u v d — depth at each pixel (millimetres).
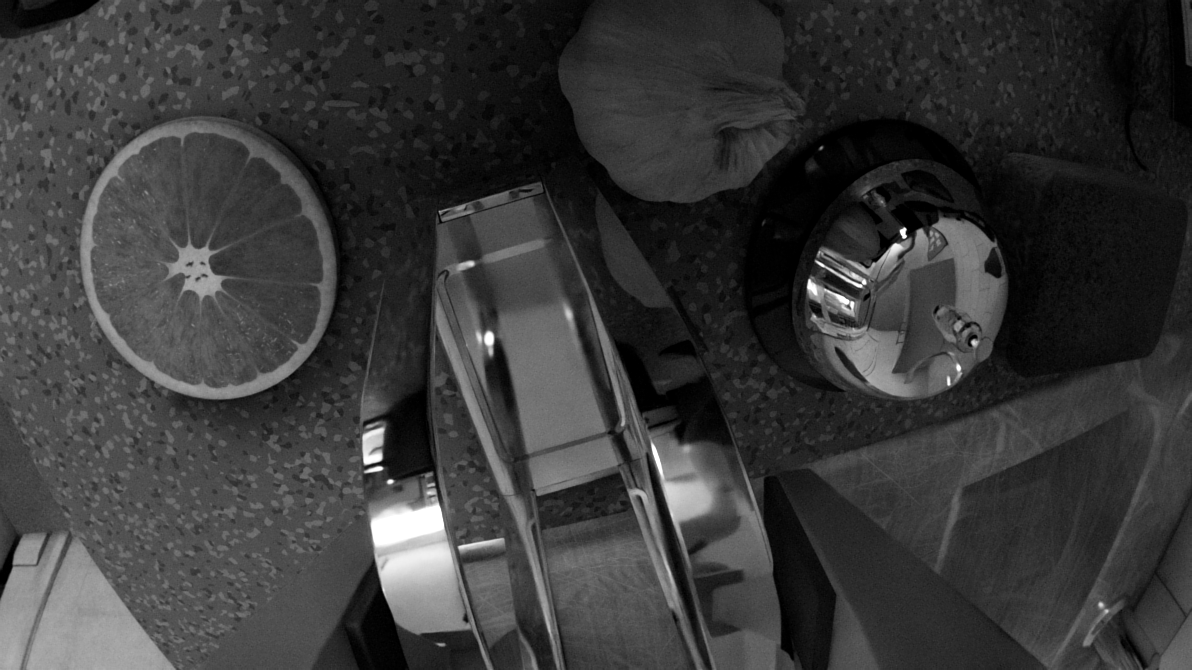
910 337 161
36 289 157
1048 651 393
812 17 163
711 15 124
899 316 159
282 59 148
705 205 183
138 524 199
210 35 141
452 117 162
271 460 196
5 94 130
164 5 134
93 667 923
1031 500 416
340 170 163
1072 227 168
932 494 248
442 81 158
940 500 510
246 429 190
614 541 225
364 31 149
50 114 137
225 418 187
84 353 170
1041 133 188
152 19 135
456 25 152
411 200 170
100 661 939
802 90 172
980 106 181
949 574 540
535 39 157
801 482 95
